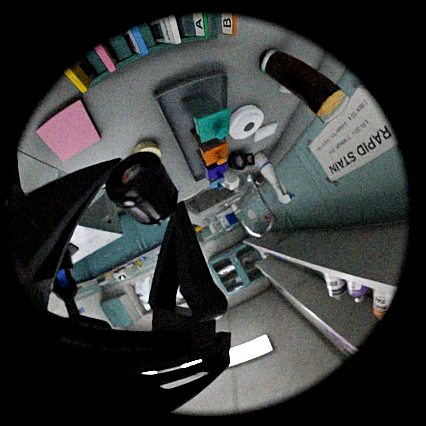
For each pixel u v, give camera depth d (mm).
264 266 1275
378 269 96
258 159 496
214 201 1038
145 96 125
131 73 82
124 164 55
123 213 2056
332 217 378
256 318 1529
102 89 79
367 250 158
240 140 354
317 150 316
